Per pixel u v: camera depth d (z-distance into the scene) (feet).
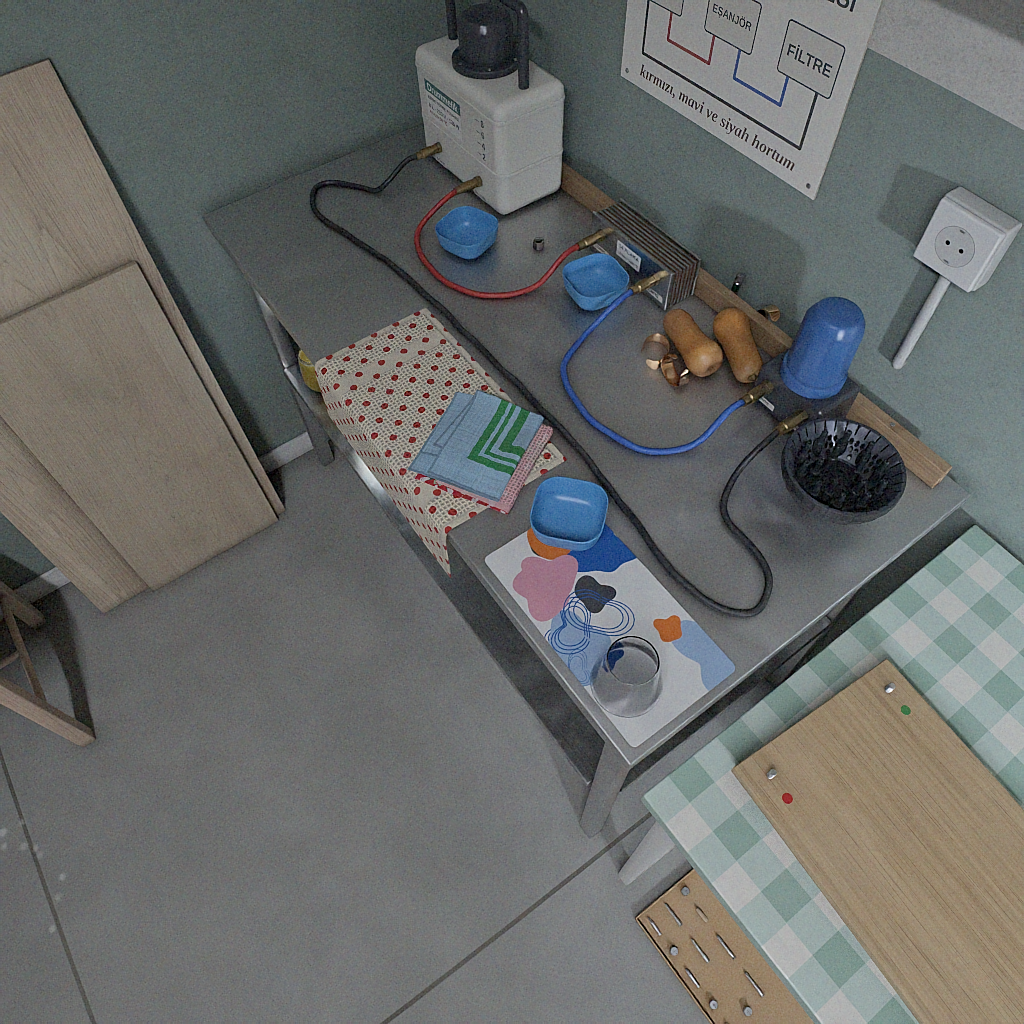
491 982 4.701
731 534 3.389
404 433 3.737
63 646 6.008
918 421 3.579
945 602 3.322
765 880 2.749
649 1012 4.587
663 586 3.261
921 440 3.622
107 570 5.900
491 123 4.112
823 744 2.865
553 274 4.339
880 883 2.598
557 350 4.018
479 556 3.365
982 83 2.556
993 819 2.695
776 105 3.307
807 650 5.011
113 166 4.271
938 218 2.830
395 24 4.669
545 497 3.452
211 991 4.703
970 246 2.779
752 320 3.932
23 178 3.942
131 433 5.224
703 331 4.066
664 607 3.200
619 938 4.814
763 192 3.652
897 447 3.538
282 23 4.269
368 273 4.389
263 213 4.726
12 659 5.348
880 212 3.170
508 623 4.605
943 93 2.688
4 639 6.053
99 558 5.784
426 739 5.544
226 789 5.383
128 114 4.124
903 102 2.833
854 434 3.405
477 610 4.657
